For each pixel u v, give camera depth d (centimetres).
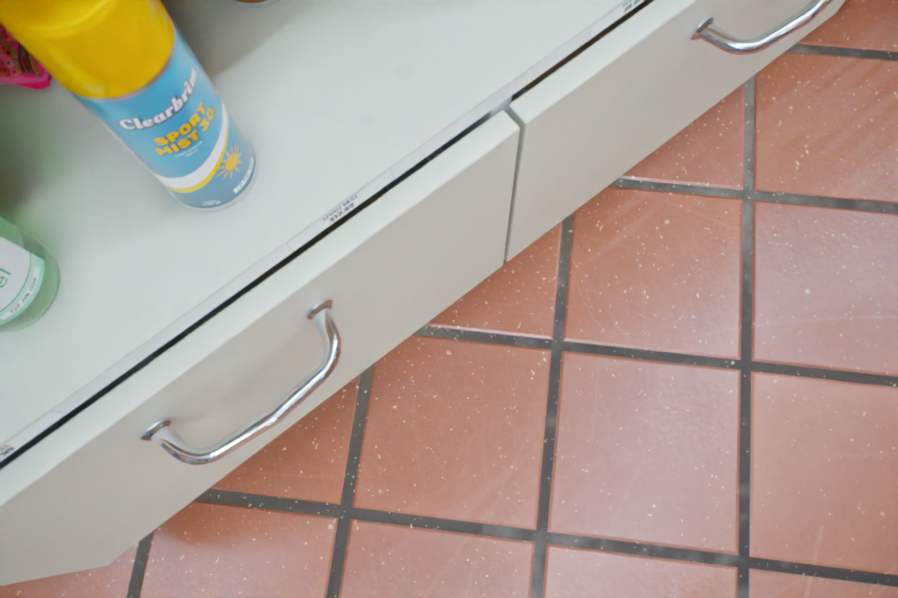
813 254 82.7
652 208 84.8
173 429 49.3
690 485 76.2
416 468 77.5
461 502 76.4
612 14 46.5
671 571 73.9
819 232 83.4
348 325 56.2
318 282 45.0
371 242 45.4
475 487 76.8
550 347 80.8
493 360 80.4
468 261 64.0
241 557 75.5
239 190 42.4
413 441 78.3
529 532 75.5
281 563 75.3
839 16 91.1
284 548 75.7
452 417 78.9
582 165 63.1
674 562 74.2
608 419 78.3
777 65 89.5
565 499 76.2
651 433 77.8
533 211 64.7
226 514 76.8
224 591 74.7
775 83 88.8
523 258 83.6
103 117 32.7
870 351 79.5
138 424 44.5
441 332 81.7
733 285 82.0
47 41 27.0
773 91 88.5
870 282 81.6
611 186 85.9
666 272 82.6
